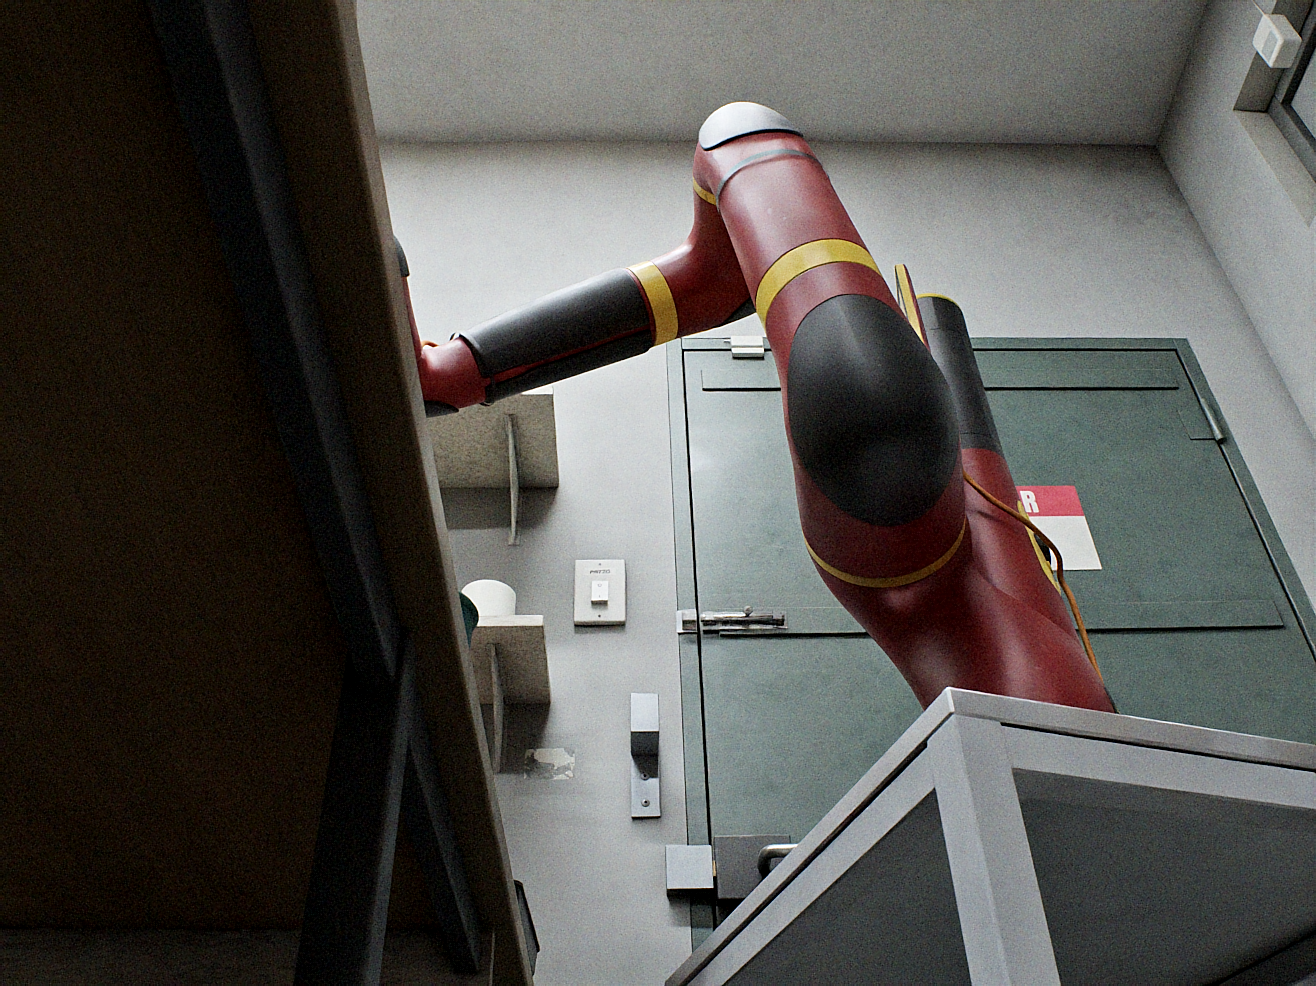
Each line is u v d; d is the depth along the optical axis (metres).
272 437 0.567
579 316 1.191
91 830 0.885
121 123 0.438
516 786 1.643
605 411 2.129
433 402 1.158
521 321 1.185
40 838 0.895
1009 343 2.266
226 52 0.381
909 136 2.712
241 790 0.838
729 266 1.219
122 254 0.484
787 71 2.583
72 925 1.028
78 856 0.920
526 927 1.167
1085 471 2.053
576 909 1.528
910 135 2.710
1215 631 1.832
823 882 0.693
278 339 0.468
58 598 0.662
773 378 2.188
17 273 0.489
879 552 0.923
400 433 0.567
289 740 0.785
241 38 0.396
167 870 0.941
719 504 1.993
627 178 2.608
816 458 0.874
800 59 2.562
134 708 0.752
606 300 1.200
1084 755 0.600
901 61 2.569
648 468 2.039
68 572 0.644
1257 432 2.116
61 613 0.673
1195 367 2.230
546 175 2.613
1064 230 2.507
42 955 1.014
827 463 0.867
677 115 2.661
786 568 1.906
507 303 2.323
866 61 2.568
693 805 1.629
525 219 2.504
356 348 0.526
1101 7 2.478
